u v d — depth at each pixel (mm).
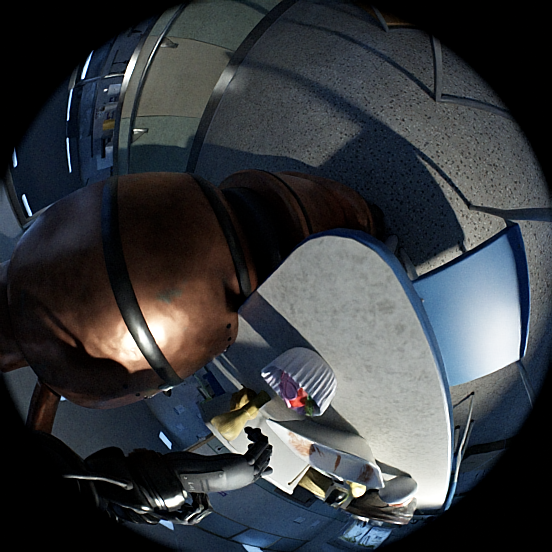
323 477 303
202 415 329
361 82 303
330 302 112
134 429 1815
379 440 109
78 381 62
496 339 110
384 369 93
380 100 313
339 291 104
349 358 114
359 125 438
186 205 170
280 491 1153
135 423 2060
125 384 106
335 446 112
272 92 580
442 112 163
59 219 65
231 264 198
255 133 791
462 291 181
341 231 94
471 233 296
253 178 305
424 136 285
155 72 286
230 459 86
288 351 137
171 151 1038
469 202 264
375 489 140
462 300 183
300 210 283
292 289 134
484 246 126
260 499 1068
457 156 225
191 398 4633
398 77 182
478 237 274
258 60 467
